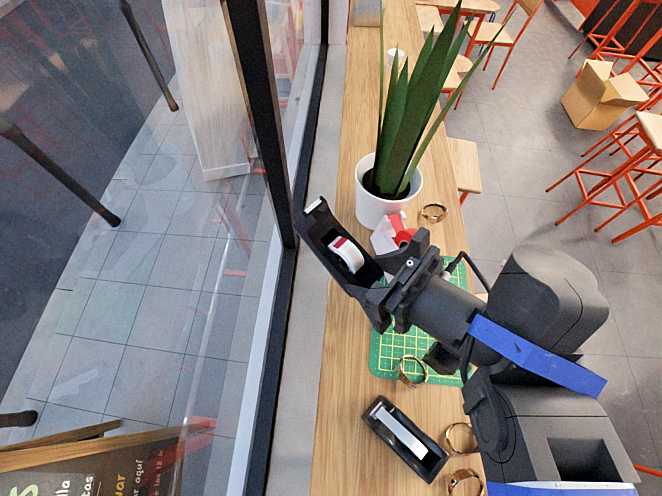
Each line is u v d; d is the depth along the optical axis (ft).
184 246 6.132
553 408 0.526
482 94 8.511
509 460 0.519
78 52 11.170
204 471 4.247
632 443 4.205
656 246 5.929
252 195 6.720
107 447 2.805
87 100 9.431
